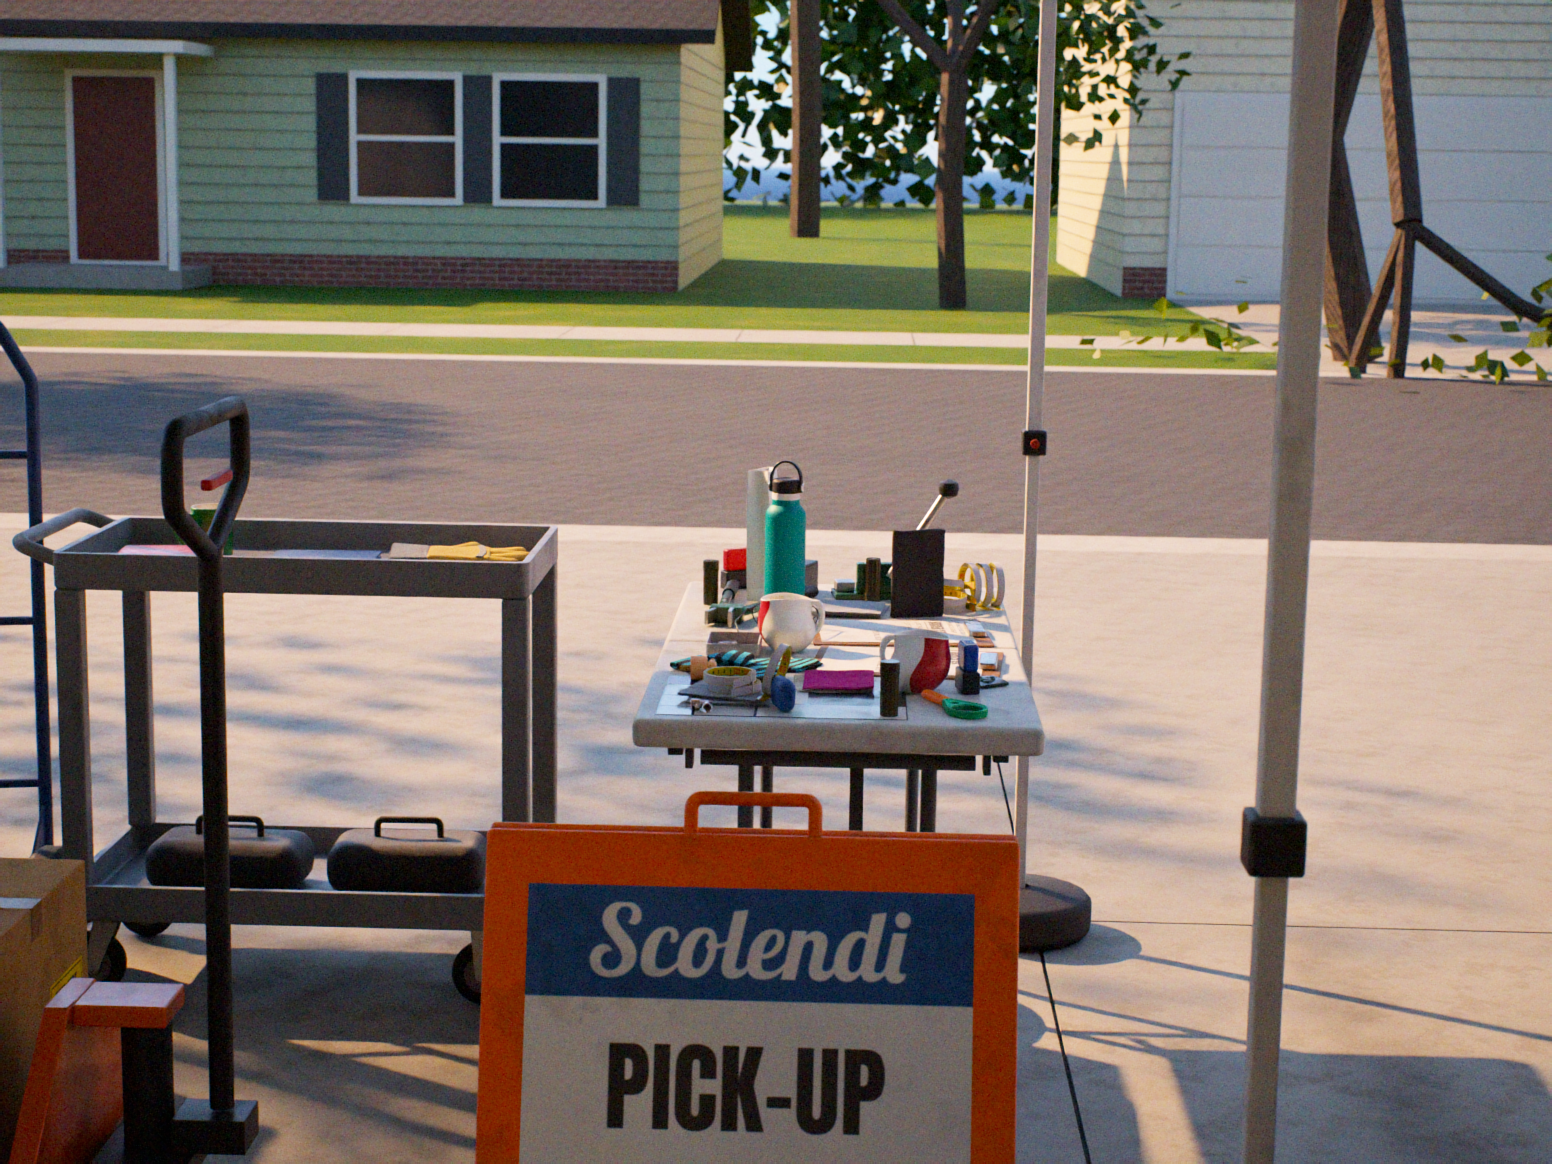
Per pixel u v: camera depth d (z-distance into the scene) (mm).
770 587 4478
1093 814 6056
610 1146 2776
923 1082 2773
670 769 6428
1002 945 2788
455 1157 3939
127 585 4484
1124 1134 4076
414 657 7782
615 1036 2788
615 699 7235
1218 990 4790
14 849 5607
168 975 4777
